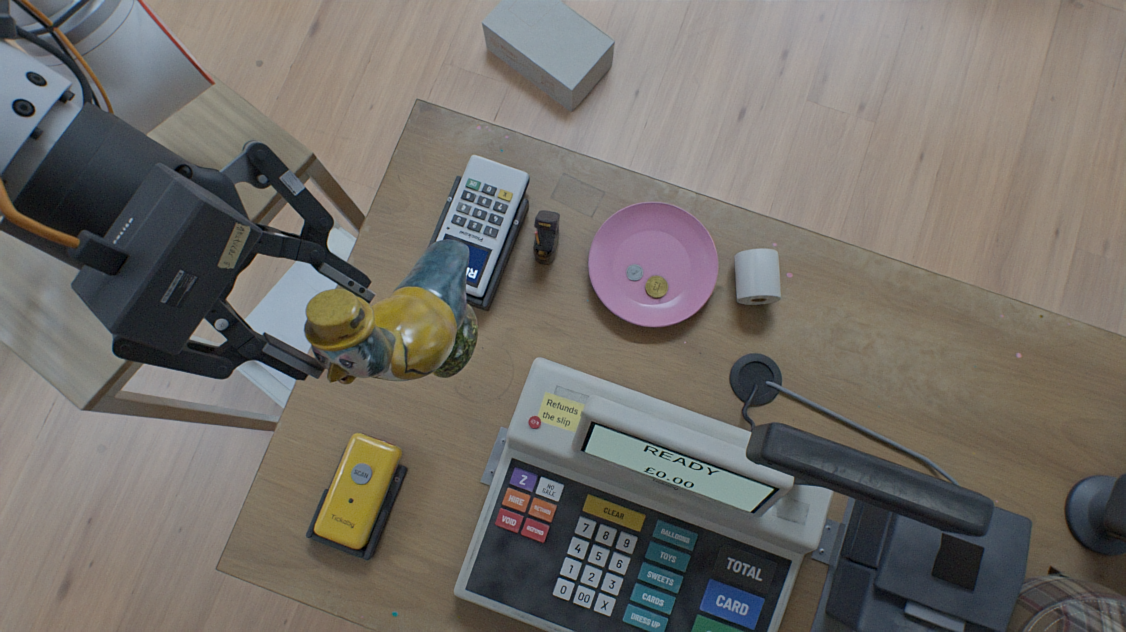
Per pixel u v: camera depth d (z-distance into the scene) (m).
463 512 0.858
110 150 0.334
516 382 0.885
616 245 0.909
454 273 0.511
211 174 0.375
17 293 0.882
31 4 0.637
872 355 0.889
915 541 0.728
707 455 0.679
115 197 0.333
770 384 0.880
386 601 0.841
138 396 0.964
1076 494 0.850
